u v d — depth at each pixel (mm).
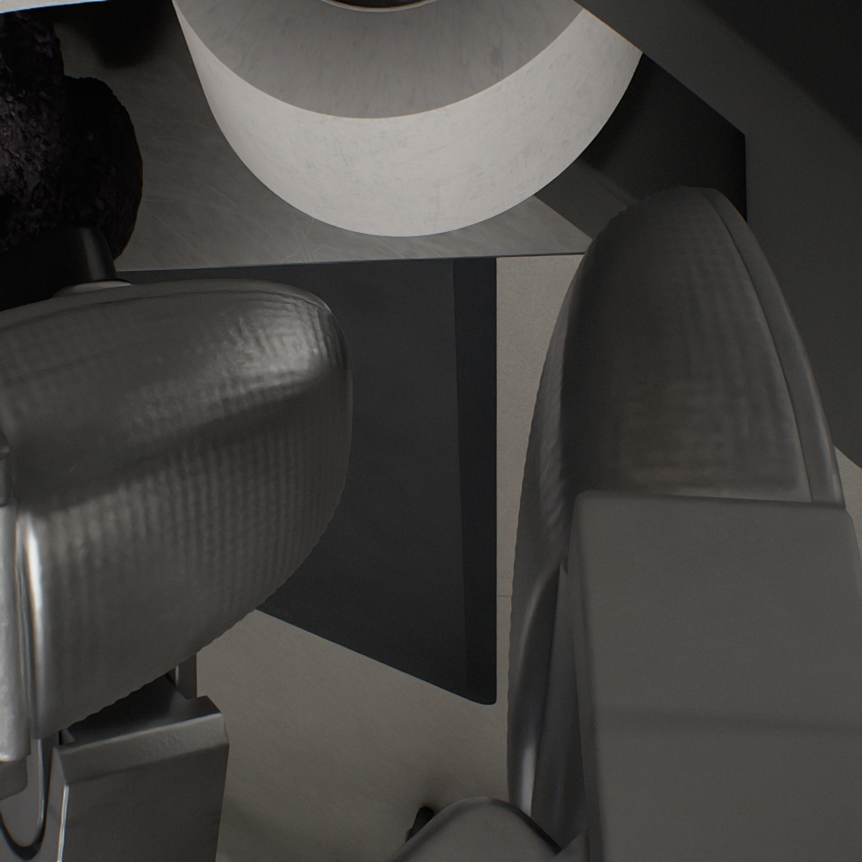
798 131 189
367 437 2916
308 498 165
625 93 233
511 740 112
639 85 233
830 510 103
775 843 89
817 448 107
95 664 157
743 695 94
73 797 272
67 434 150
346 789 4467
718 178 228
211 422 156
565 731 106
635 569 99
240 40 216
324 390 163
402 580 3304
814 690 95
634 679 94
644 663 95
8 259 337
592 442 109
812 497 104
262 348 160
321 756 4339
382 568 3296
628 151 230
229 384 157
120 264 434
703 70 196
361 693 3894
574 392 113
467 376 2650
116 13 355
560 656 105
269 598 3627
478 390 2677
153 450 153
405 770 4180
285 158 222
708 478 105
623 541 100
